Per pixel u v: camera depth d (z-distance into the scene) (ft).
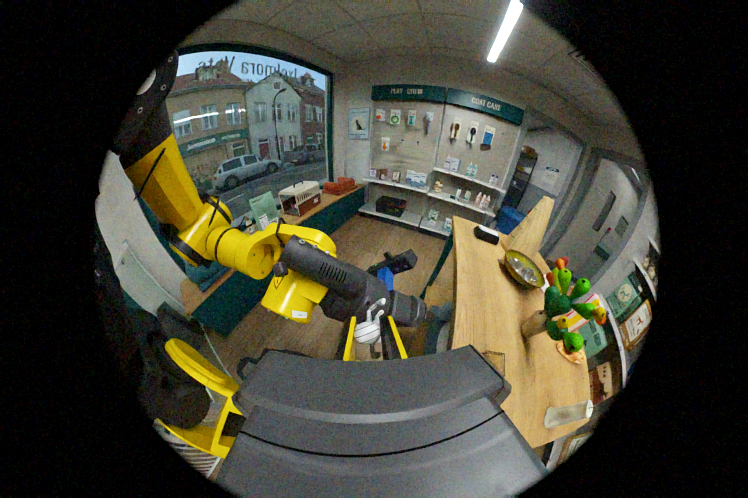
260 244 0.556
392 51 2.568
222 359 1.822
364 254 5.300
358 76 3.898
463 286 1.186
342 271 0.473
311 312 0.502
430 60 2.611
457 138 4.197
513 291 1.118
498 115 2.887
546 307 0.640
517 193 7.732
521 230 1.452
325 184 5.796
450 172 4.743
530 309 0.925
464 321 0.918
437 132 4.491
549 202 1.032
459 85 2.948
